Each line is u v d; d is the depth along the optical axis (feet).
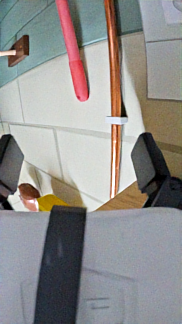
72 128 1.239
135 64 0.656
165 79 0.568
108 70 0.779
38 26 0.942
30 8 0.866
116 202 0.592
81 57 0.851
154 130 0.768
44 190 2.334
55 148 1.546
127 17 0.507
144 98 0.724
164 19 0.386
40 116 1.515
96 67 0.820
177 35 0.406
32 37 1.068
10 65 1.446
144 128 0.805
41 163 1.958
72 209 0.175
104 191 1.284
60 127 1.350
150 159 0.279
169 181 0.260
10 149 0.297
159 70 0.563
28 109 1.650
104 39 0.679
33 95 1.455
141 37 0.544
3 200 0.278
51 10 0.751
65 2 0.494
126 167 1.012
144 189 0.322
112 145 0.910
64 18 0.576
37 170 2.181
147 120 0.771
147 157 0.292
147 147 0.295
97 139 1.092
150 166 0.279
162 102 0.668
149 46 0.523
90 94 0.955
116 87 0.726
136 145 0.351
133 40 0.580
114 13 0.491
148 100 0.714
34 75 1.302
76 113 1.127
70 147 1.363
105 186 1.247
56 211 0.167
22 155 0.369
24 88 1.537
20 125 1.986
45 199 1.648
